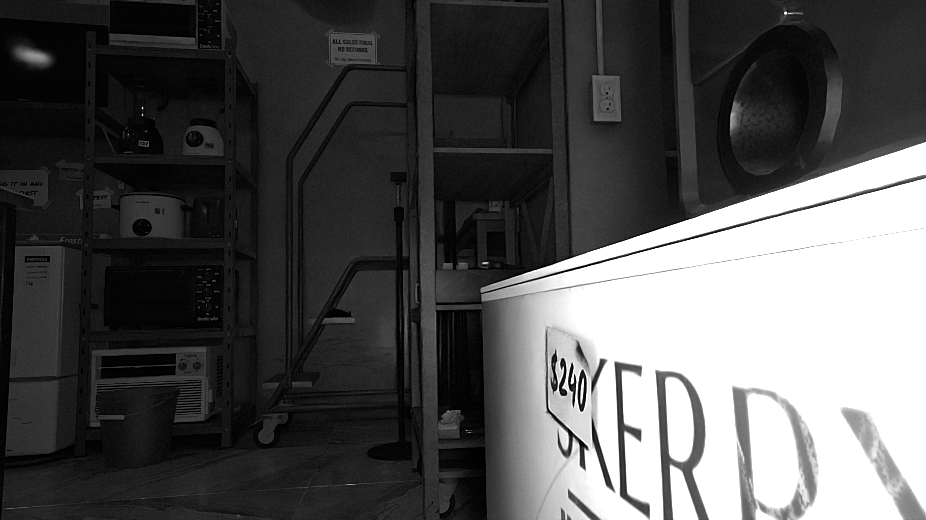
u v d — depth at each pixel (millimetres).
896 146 130
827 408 90
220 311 2499
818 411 92
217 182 2914
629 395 161
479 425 1570
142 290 2734
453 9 1530
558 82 1516
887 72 135
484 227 2131
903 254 77
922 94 127
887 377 79
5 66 2655
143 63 2624
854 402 85
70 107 2534
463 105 3158
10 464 2202
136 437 2126
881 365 80
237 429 2820
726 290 115
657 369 144
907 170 75
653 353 146
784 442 99
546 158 1547
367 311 3008
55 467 2186
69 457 2342
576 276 202
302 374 2743
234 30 2790
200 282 2499
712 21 195
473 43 1720
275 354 2937
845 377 86
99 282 2670
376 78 3112
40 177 2873
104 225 2891
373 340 3000
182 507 1657
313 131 3050
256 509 1616
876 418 81
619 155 1541
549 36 1523
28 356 2322
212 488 1834
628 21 1575
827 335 90
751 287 107
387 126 3099
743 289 110
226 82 2522
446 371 2083
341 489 1779
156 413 2162
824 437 91
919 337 75
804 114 187
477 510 1558
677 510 136
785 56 170
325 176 3038
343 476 1925
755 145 185
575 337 206
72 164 2895
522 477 288
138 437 2129
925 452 74
